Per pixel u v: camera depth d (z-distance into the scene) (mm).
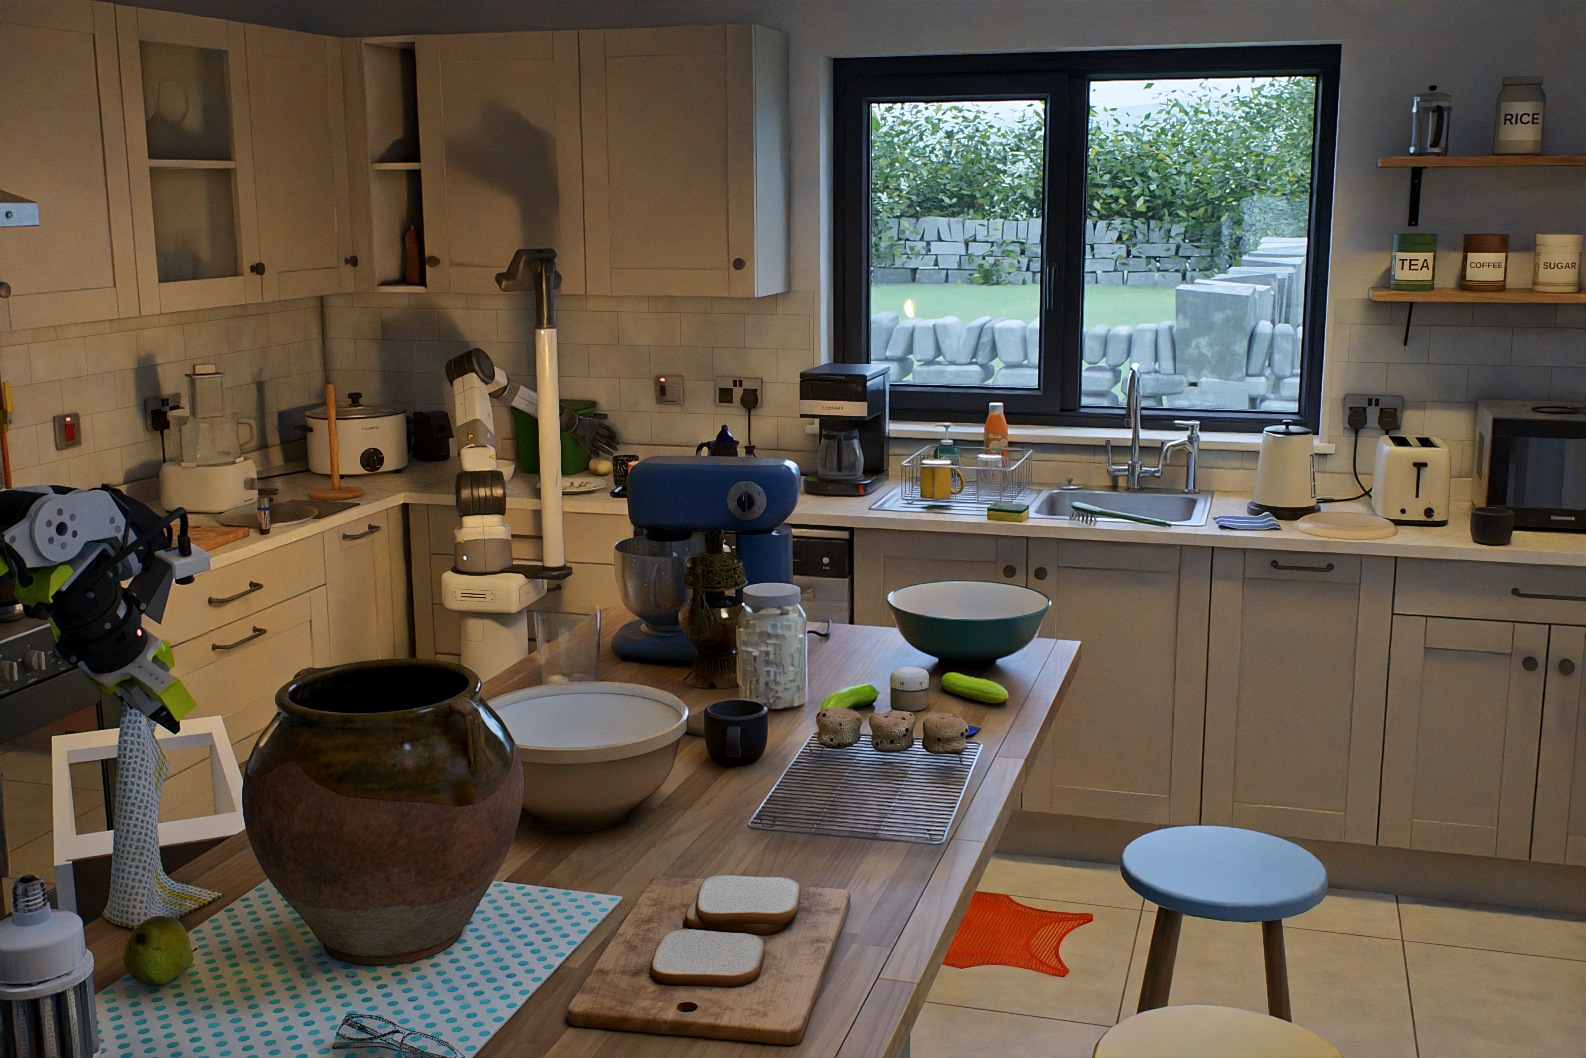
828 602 4329
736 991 1708
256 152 4375
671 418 5015
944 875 2037
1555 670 3867
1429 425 4404
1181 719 4141
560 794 2106
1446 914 4032
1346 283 4402
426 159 4729
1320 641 4014
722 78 4446
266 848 1734
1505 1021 3517
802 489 4633
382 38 4719
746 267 4520
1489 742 3947
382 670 1910
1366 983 3687
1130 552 4098
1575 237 4075
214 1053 1620
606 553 4506
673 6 4778
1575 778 3907
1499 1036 3455
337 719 1710
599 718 2348
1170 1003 3602
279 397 5089
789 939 1825
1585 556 3782
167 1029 1666
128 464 4441
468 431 4236
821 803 2217
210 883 2025
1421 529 4053
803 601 4349
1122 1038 2163
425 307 5179
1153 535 4054
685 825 2201
